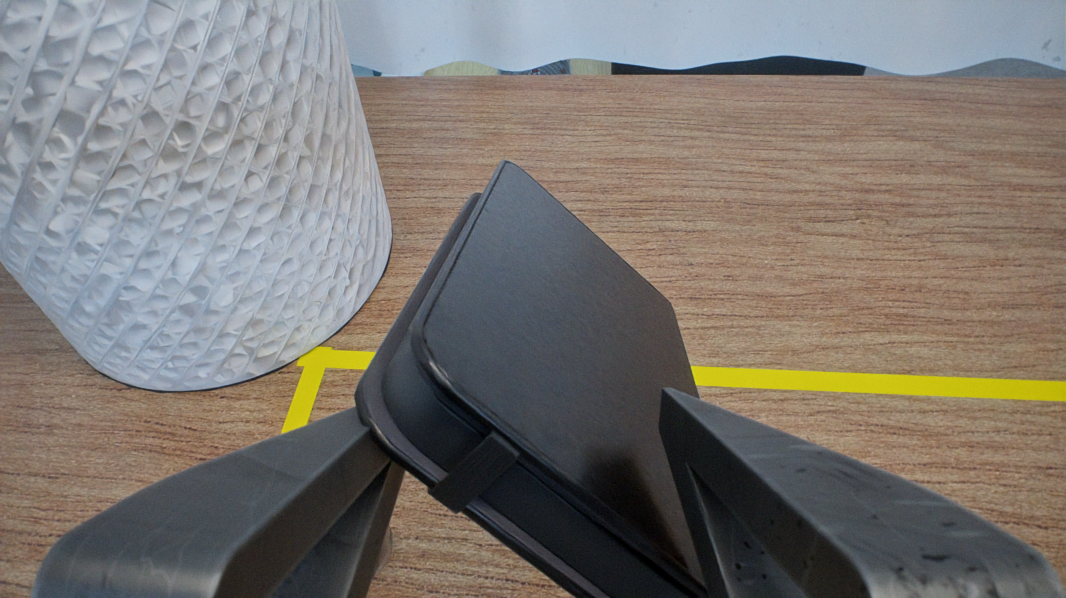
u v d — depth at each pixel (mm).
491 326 135
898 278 444
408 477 379
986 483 353
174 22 279
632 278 247
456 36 630
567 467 116
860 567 69
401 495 373
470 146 563
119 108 287
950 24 553
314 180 377
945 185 497
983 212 477
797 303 437
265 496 87
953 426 375
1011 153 514
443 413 115
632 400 160
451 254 148
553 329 157
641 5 582
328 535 117
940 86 574
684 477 128
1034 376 391
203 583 70
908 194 493
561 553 123
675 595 125
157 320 375
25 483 392
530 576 340
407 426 117
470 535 356
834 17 581
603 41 618
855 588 70
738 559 112
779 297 441
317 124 365
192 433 407
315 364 433
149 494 86
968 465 360
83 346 409
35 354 454
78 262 340
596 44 622
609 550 122
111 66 275
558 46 626
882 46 581
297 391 420
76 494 386
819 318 428
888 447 370
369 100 617
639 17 591
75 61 268
